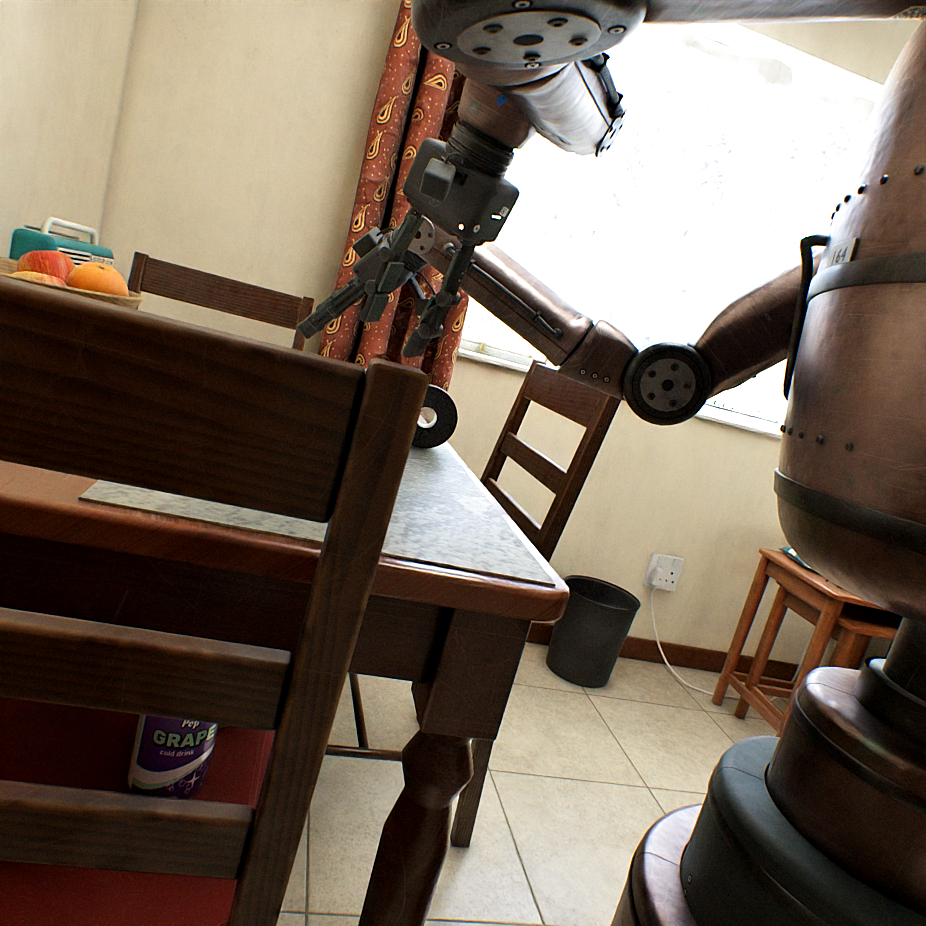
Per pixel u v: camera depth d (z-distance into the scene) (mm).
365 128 1846
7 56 1140
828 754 580
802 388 583
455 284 706
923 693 576
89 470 315
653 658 2388
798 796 602
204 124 1772
